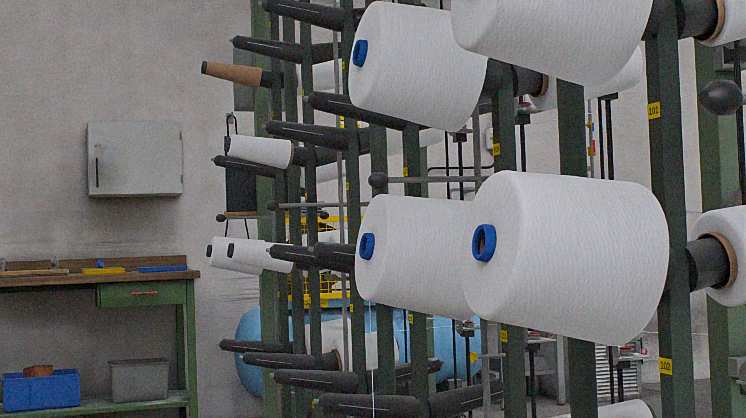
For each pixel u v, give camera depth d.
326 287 5.304
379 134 1.987
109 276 4.985
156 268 5.103
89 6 5.647
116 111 5.665
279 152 2.507
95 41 5.648
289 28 2.751
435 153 6.220
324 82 2.952
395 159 6.141
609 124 1.981
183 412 5.620
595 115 6.561
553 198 0.938
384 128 1.993
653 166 1.047
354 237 2.170
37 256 5.505
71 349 5.536
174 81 5.768
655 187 1.044
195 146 5.786
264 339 3.099
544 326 0.967
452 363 5.528
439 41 1.324
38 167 5.528
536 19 0.943
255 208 3.159
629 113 6.637
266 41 2.530
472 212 1.032
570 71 1.000
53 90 5.570
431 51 1.319
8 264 5.431
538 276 0.920
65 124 5.580
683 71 6.774
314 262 2.137
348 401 1.741
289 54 2.541
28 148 5.517
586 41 0.961
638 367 5.983
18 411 5.034
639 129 6.654
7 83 5.500
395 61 1.310
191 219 5.761
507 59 0.998
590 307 0.941
